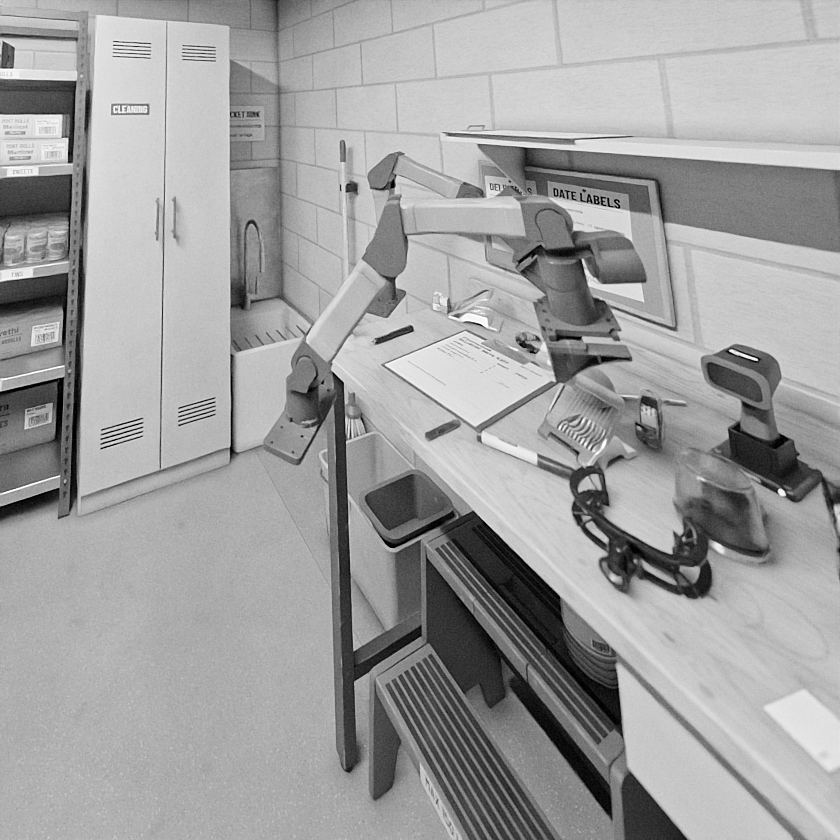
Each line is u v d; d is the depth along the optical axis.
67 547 1.392
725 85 0.804
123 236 1.646
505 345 0.978
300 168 2.272
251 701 1.025
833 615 0.469
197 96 1.830
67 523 1.474
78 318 1.994
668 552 0.536
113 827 0.846
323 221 2.048
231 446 1.795
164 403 1.633
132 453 1.570
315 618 1.193
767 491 0.621
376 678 0.904
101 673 1.078
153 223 1.696
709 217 0.817
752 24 0.775
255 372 1.836
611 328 0.597
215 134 1.841
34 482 1.484
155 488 1.602
